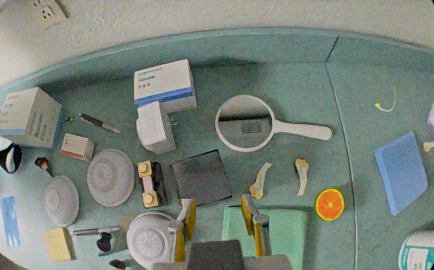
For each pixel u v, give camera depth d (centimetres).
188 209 24.7
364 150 39.8
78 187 42.3
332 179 38.8
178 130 44.6
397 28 33.7
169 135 40.2
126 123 46.1
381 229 34.0
